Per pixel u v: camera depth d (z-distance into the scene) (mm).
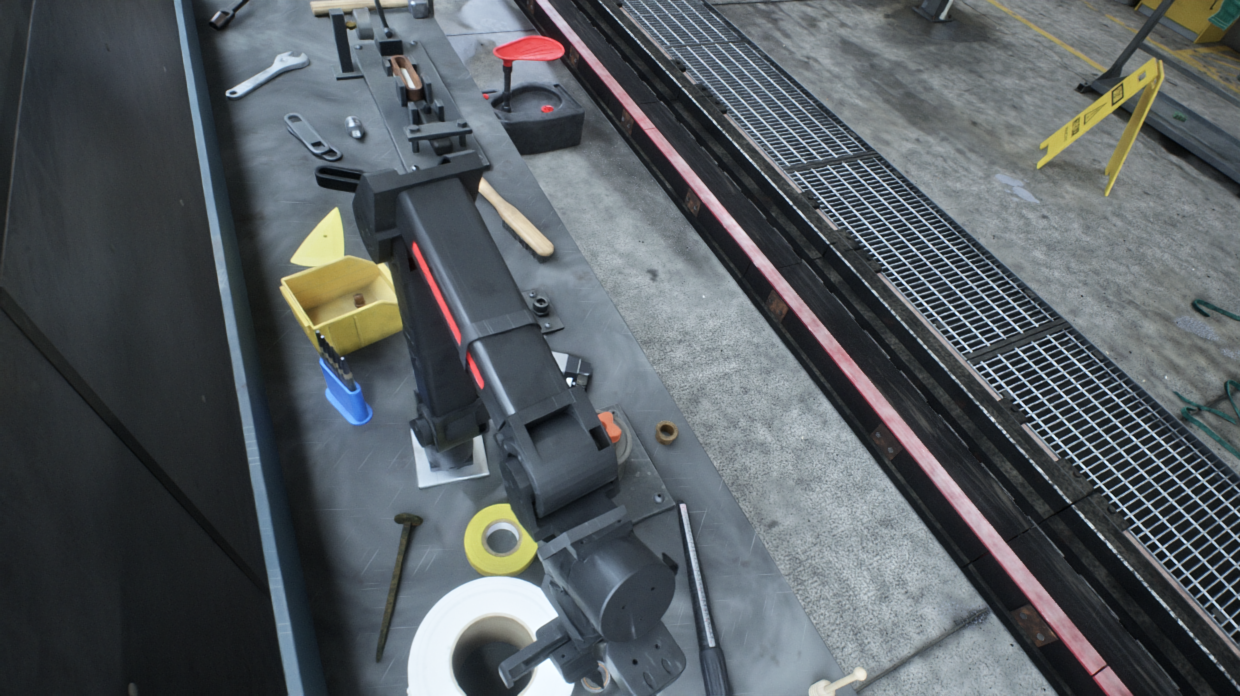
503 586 618
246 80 1259
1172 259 3015
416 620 684
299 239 1009
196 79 1071
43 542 504
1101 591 1836
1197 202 3414
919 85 3786
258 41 1355
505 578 624
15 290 578
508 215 1067
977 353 2393
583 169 2740
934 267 2714
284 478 760
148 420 833
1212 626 1826
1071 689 1612
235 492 1189
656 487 816
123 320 850
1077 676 1587
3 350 528
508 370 430
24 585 461
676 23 3810
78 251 761
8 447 494
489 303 443
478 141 1245
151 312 990
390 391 859
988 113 3693
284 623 555
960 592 1771
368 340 895
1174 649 1727
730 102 3324
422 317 575
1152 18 3827
